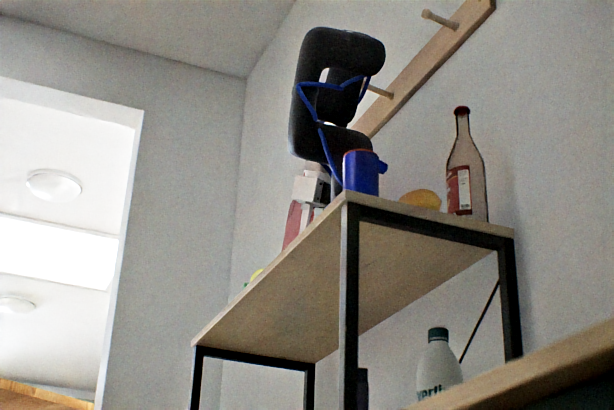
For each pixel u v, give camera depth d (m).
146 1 3.091
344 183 1.392
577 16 1.421
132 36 3.278
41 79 3.137
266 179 2.932
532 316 1.364
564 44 1.440
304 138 1.646
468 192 1.449
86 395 8.253
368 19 2.339
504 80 1.600
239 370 2.760
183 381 2.871
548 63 1.473
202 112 3.356
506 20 1.639
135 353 2.846
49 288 5.775
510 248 1.409
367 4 2.372
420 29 2.004
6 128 3.921
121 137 3.958
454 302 1.600
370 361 1.879
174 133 3.265
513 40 1.599
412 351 1.711
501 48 1.635
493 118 1.608
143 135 3.208
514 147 1.519
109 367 2.792
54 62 3.189
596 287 1.235
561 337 1.285
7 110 3.782
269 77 3.179
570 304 1.282
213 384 2.908
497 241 1.406
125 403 2.763
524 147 1.489
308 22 2.862
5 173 4.316
